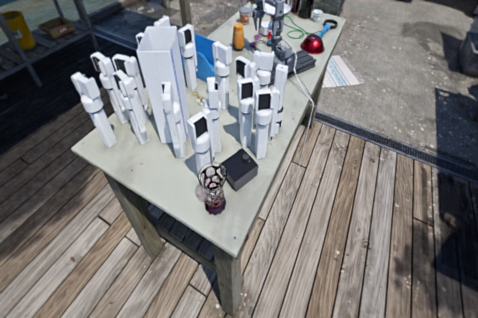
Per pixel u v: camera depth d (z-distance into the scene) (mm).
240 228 776
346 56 3284
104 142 976
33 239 1649
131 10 4104
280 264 1580
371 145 2261
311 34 1522
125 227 1715
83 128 2323
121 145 987
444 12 4334
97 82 2794
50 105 2524
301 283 1512
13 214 1759
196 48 1375
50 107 2504
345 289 1496
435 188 1976
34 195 1860
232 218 797
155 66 788
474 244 1690
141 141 981
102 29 3643
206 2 4399
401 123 2461
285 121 1097
